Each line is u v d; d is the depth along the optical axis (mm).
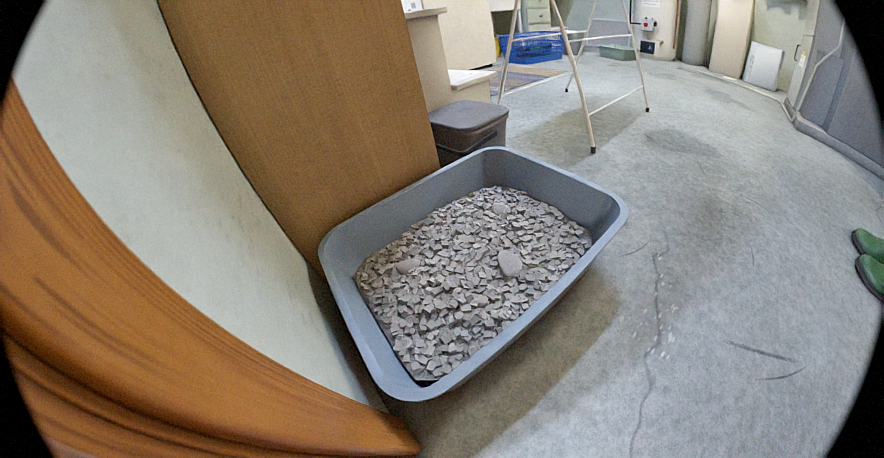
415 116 491
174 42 206
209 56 246
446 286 418
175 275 108
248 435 79
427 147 543
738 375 230
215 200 213
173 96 183
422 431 319
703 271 385
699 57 1660
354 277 491
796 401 142
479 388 356
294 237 463
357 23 342
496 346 265
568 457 249
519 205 539
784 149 576
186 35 211
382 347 340
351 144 446
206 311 122
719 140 707
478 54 2020
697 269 394
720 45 1355
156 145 133
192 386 66
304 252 491
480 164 612
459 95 825
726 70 1433
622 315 382
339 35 338
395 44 395
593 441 255
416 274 443
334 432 145
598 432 262
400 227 558
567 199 491
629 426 253
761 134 686
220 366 90
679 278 395
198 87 257
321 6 299
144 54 132
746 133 712
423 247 500
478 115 648
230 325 139
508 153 582
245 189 333
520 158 557
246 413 85
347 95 397
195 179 185
